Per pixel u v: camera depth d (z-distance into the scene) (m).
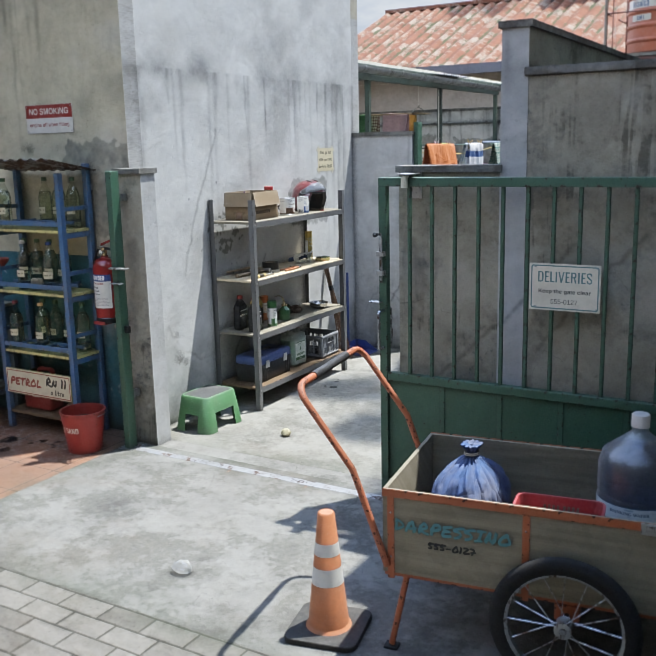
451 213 3.920
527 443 3.278
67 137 5.196
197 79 5.460
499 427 3.895
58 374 5.633
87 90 5.045
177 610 3.292
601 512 2.870
